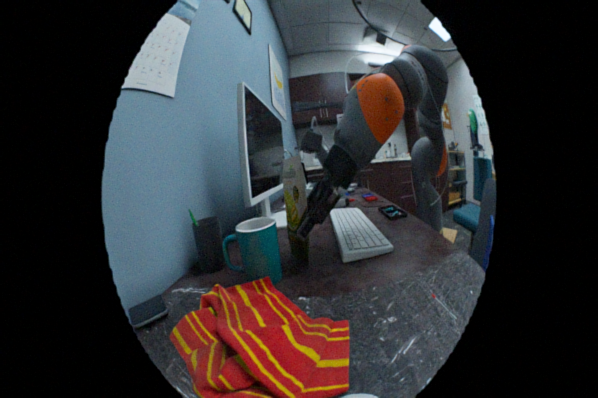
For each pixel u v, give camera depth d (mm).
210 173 514
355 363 118
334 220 546
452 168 2075
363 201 819
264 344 121
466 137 1710
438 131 455
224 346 132
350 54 2490
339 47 2415
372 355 119
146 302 145
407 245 321
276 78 1553
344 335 161
